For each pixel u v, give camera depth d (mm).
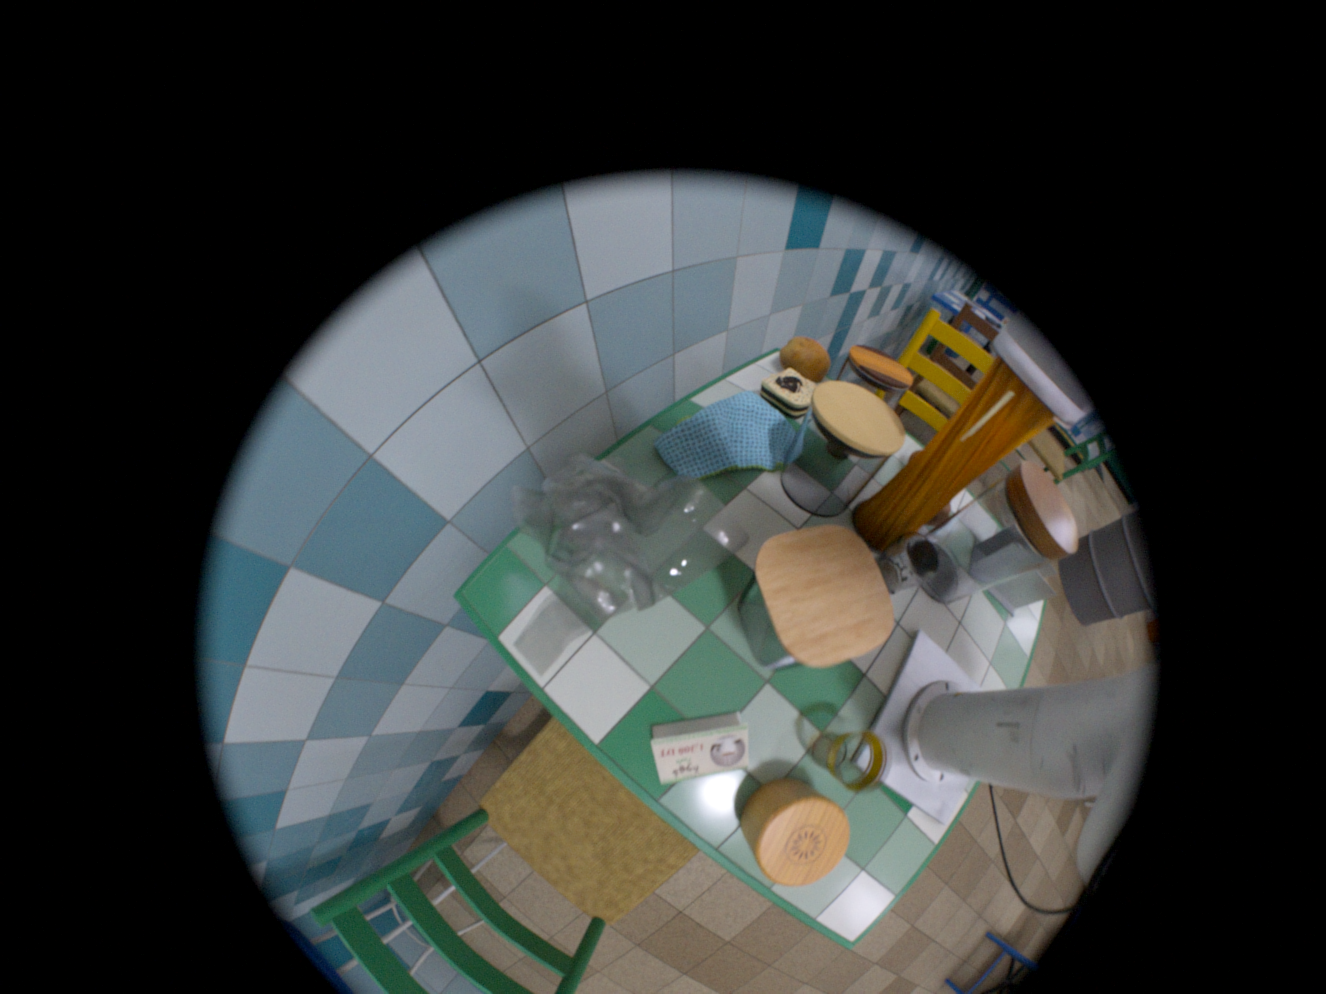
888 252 358
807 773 304
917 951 842
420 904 297
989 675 318
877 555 343
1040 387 78
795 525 348
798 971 859
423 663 477
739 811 298
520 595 334
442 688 576
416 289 104
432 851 384
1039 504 150
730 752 292
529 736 1025
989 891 873
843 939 267
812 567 224
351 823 499
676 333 354
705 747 286
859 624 217
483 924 889
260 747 207
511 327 201
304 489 150
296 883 342
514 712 1021
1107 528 761
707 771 299
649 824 568
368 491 216
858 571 224
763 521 348
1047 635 1085
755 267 294
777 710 314
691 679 320
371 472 205
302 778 305
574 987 335
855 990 820
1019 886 858
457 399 227
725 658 323
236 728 162
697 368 457
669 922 914
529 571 339
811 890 281
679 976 866
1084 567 950
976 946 810
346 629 289
